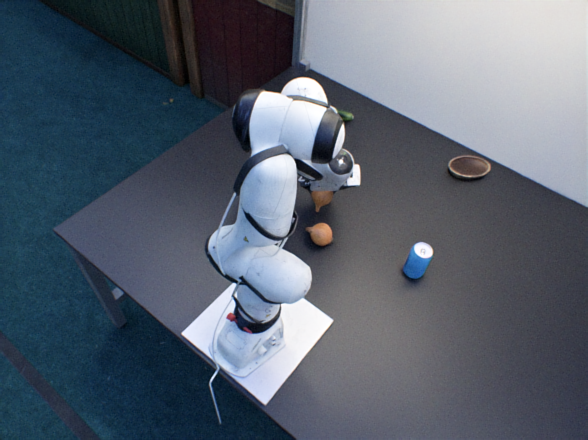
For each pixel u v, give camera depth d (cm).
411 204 162.9
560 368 128.4
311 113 82.8
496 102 164.1
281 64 239.5
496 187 170.4
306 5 188.4
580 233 159.1
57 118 285.8
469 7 149.8
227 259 98.6
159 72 319.6
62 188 251.3
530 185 172.1
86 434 176.5
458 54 162.0
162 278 138.8
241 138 84.6
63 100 296.7
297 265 98.0
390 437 114.7
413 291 141.0
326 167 119.4
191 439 177.6
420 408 119.5
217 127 182.1
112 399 185.0
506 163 176.7
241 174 84.7
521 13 141.3
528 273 147.5
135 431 178.2
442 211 161.7
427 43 166.8
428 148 181.6
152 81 314.2
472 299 140.4
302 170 123.3
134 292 135.4
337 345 128.8
